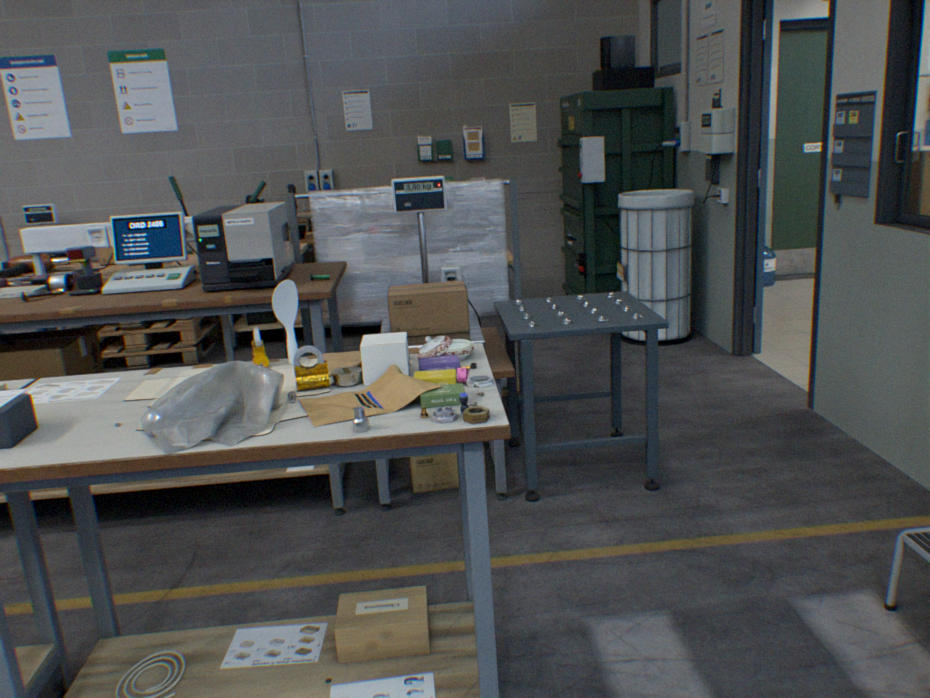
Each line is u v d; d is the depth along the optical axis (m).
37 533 2.020
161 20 5.865
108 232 3.262
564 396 3.589
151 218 3.070
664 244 4.922
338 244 3.683
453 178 6.342
